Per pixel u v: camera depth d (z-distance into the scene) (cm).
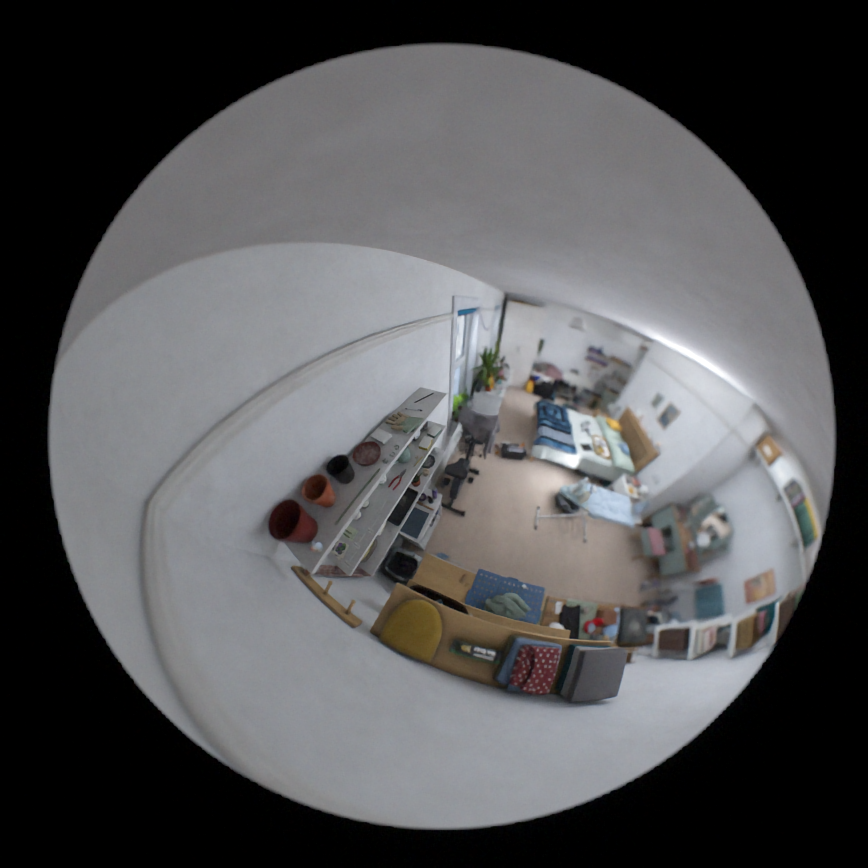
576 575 145.9
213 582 11.3
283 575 36.4
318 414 53.1
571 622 69.8
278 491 43.0
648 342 233.7
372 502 89.8
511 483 253.4
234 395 25.0
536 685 17.3
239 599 14.0
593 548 166.1
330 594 47.5
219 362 19.2
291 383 38.0
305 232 18.0
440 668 28.5
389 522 111.6
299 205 8.9
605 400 373.4
